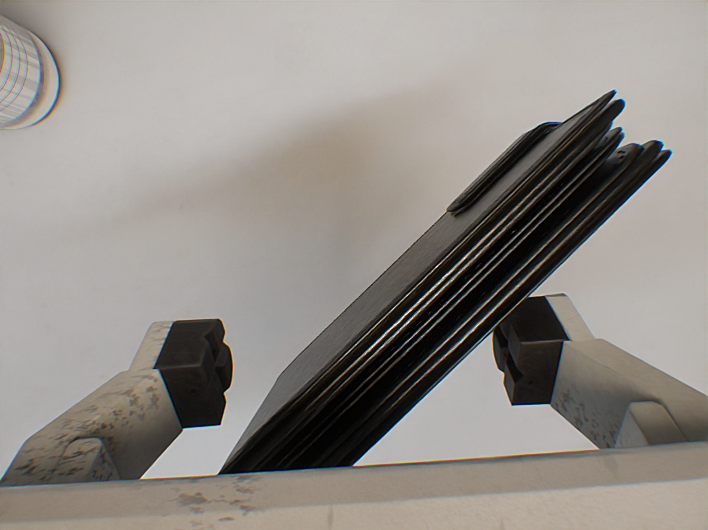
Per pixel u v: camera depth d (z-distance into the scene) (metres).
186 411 0.105
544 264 0.096
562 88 0.350
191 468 0.381
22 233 0.363
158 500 0.064
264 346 0.371
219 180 0.358
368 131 0.354
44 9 0.346
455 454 0.379
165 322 0.110
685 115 0.351
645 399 0.084
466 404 0.375
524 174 0.097
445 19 0.345
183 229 0.362
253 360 0.372
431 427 0.377
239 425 0.377
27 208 0.361
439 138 0.354
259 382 0.374
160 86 0.351
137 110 0.353
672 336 0.368
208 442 0.379
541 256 0.096
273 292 0.366
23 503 0.065
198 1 0.345
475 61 0.348
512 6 0.344
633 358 0.091
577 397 0.098
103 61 0.349
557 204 0.097
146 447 0.099
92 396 0.092
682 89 0.349
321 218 0.360
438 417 0.376
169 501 0.064
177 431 0.106
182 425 0.107
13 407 0.377
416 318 0.097
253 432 0.103
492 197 0.108
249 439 0.097
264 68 0.349
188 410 0.105
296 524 0.060
